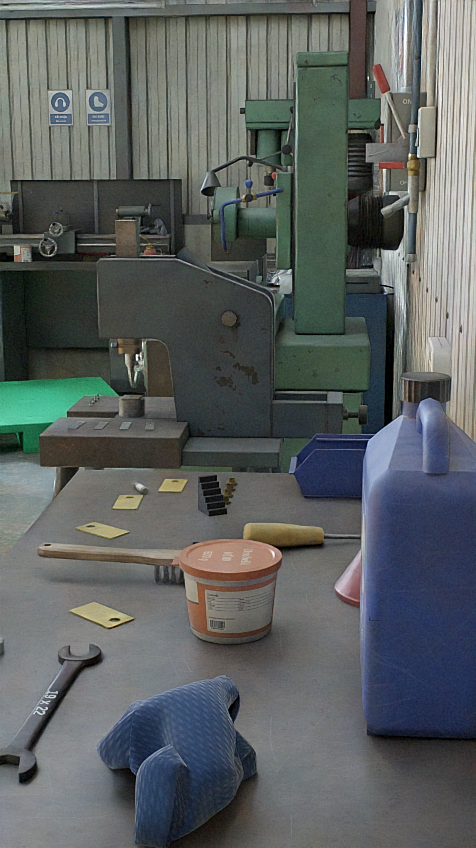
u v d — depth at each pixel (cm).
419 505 92.1
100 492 173.1
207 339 213.8
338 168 323.2
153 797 80.5
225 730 85.0
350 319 369.7
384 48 540.9
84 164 718.0
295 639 118.0
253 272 344.3
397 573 93.4
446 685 95.1
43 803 87.4
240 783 90.1
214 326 213.1
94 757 94.3
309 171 324.0
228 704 89.5
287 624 121.9
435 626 94.1
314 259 329.2
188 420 217.4
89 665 111.8
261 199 712.9
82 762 93.5
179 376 215.8
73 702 104.1
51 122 713.9
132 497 170.3
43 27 702.1
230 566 116.1
